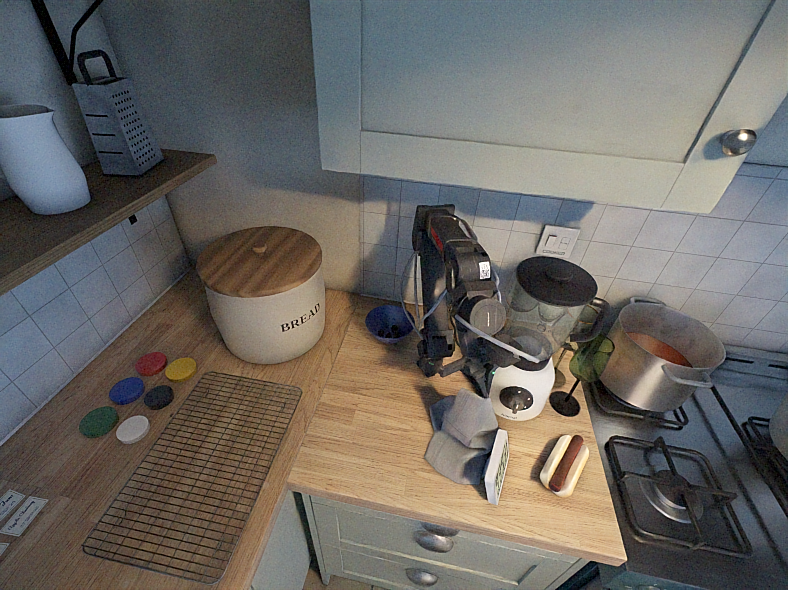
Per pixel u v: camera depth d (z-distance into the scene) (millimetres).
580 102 510
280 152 972
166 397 867
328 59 531
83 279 902
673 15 439
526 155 559
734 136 470
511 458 800
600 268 988
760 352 1029
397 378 954
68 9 784
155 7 820
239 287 812
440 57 510
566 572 849
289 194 1044
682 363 936
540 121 534
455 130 564
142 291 1090
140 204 746
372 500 722
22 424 811
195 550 632
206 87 906
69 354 896
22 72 720
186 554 640
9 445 776
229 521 669
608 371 930
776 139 749
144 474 741
